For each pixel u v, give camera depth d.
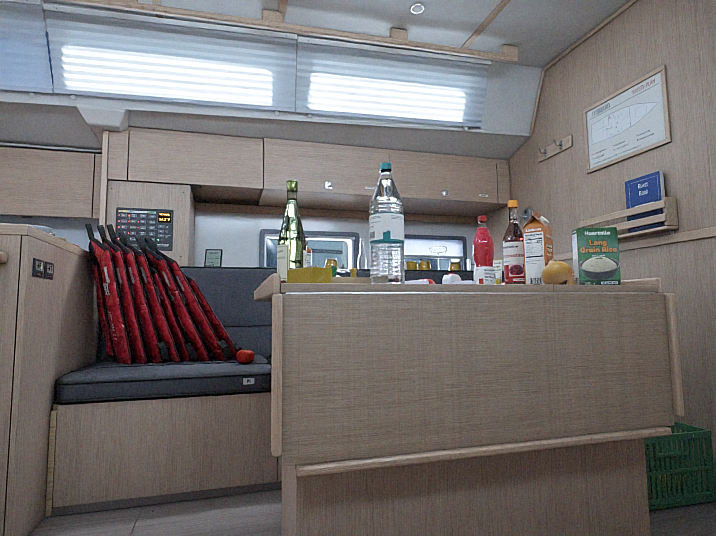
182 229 2.277
